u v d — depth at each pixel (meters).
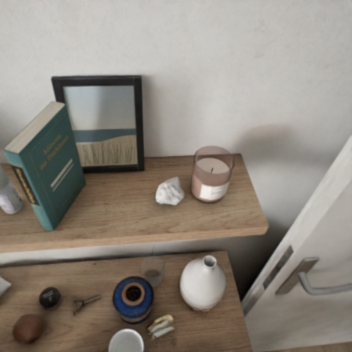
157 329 0.832
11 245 0.510
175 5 0.438
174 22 0.456
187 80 0.533
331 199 0.545
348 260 0.755
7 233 0.522
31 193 0.449
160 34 0.467
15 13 0.424
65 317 0.847
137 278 0.835
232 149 0.677
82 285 0.909
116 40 0.467
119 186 0.604
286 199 0.854
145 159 0.658
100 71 0.503
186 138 0.637
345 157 0.489
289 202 0.868
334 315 1.162
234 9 0.451
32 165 0.421
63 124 0.470
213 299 0.816
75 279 0.920
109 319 0.849
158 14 0.445
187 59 0.503
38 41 0.455
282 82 0.558
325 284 0.875
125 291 0.795
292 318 1.127
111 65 0.497
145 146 0.642
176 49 0.488
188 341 0.822
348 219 0.594
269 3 0.450
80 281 0.917
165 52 0.490
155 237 0.542
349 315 1.188
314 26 0.484
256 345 1.436
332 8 0.466
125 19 0.445
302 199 0.863
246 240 1.016
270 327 1.196
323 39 0.503
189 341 0.822
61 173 0.502
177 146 0.652
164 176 0.628
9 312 0.848
